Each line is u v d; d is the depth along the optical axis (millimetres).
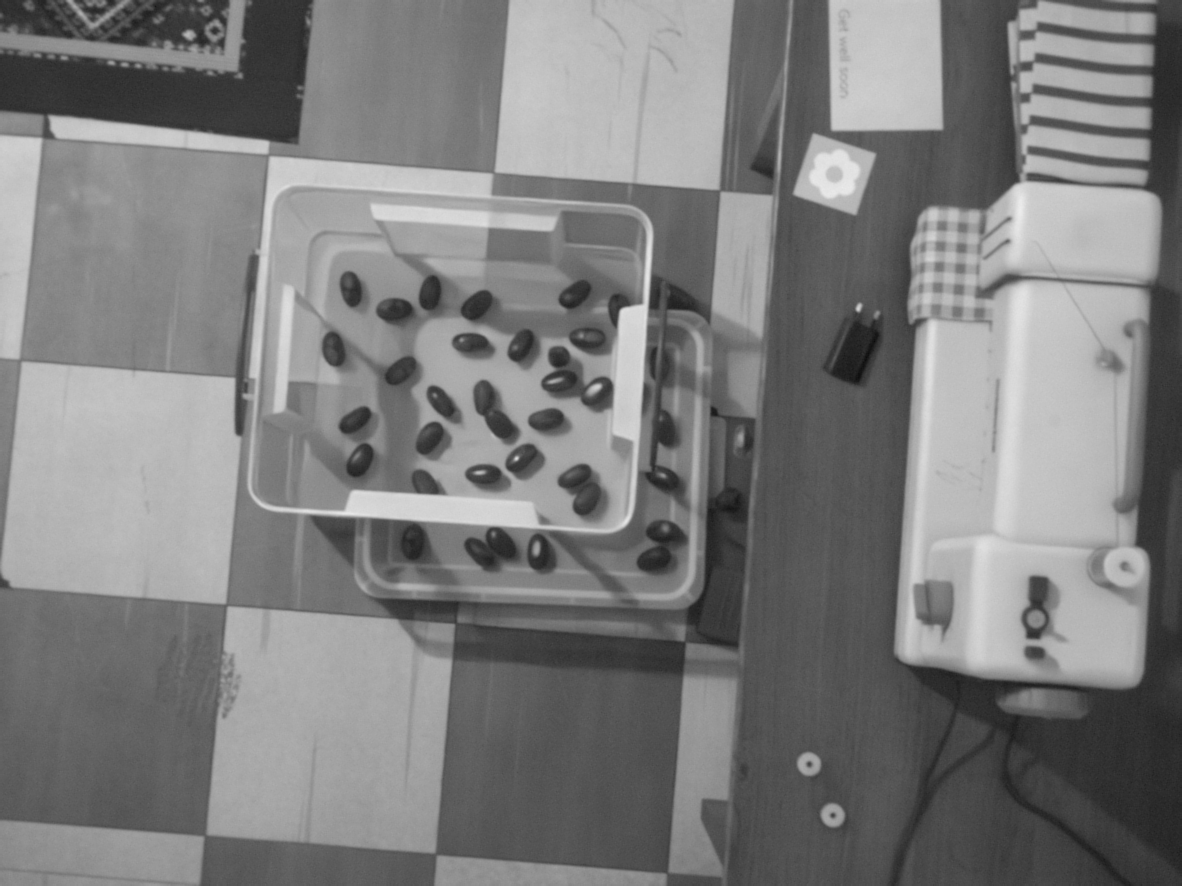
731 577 2533
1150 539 1837
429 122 2616
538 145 2614
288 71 2617
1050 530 1546
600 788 2554
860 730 1824
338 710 2561
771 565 1835
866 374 1848
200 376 2593
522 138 2615
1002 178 1861
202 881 2546
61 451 2586
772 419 1845
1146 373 1519
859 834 1818
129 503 2581
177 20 2624
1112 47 1831
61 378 2593
